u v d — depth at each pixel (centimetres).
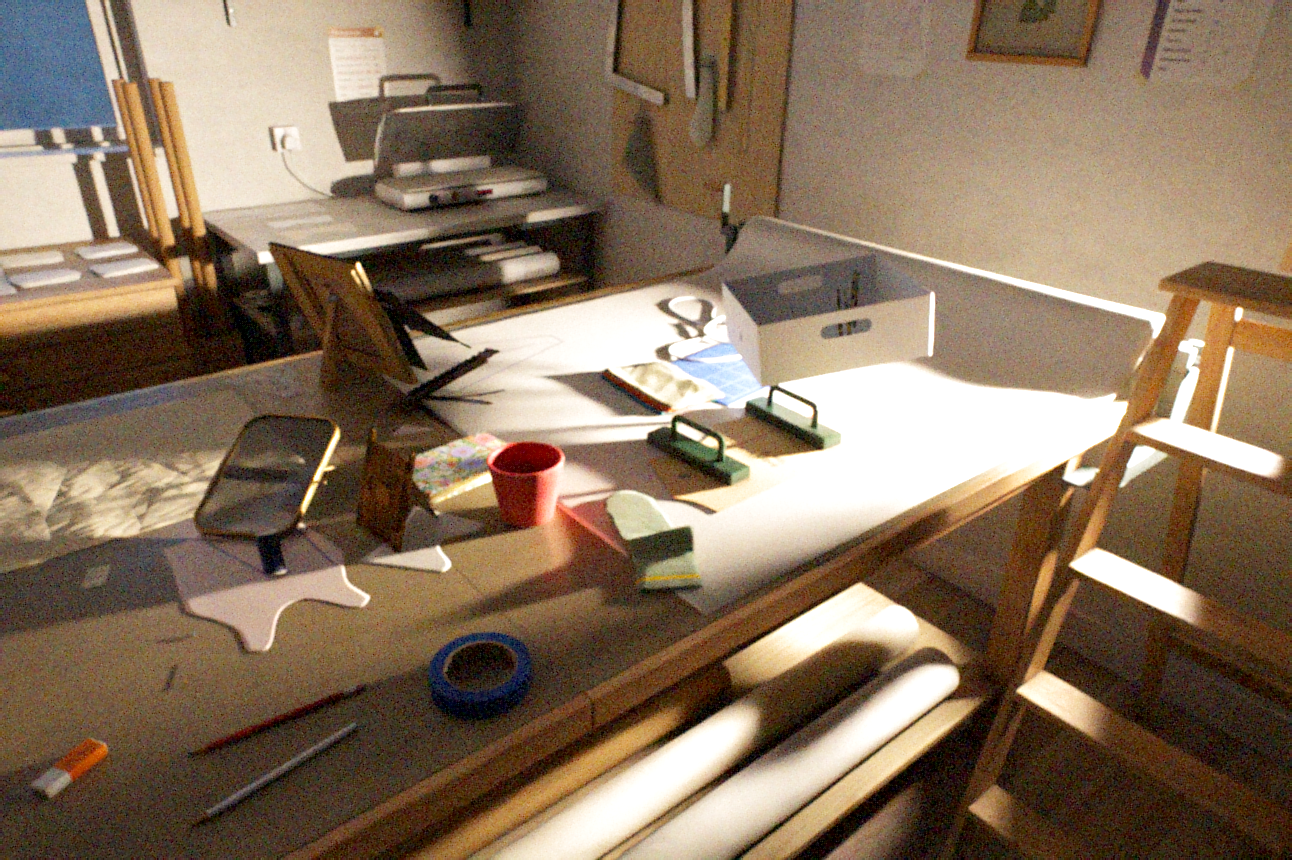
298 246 280.5
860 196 256.8
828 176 263.7
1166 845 187.6
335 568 117.4
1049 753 209.0
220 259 322.6
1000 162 221.6
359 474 140.3
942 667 190.2
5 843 80.2
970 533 258.8
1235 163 183.6
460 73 361.7
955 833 168.9
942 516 134.8
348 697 96.4
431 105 327.8
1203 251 192.2
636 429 156.2
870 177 252.4
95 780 86.3
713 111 290.9
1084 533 152.7
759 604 112.1
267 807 83.6
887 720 177.9
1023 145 216.0
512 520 126.5
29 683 98.0
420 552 121.0
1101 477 150.8
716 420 160.1
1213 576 209.1
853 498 136.0
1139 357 172.0
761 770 163.0
